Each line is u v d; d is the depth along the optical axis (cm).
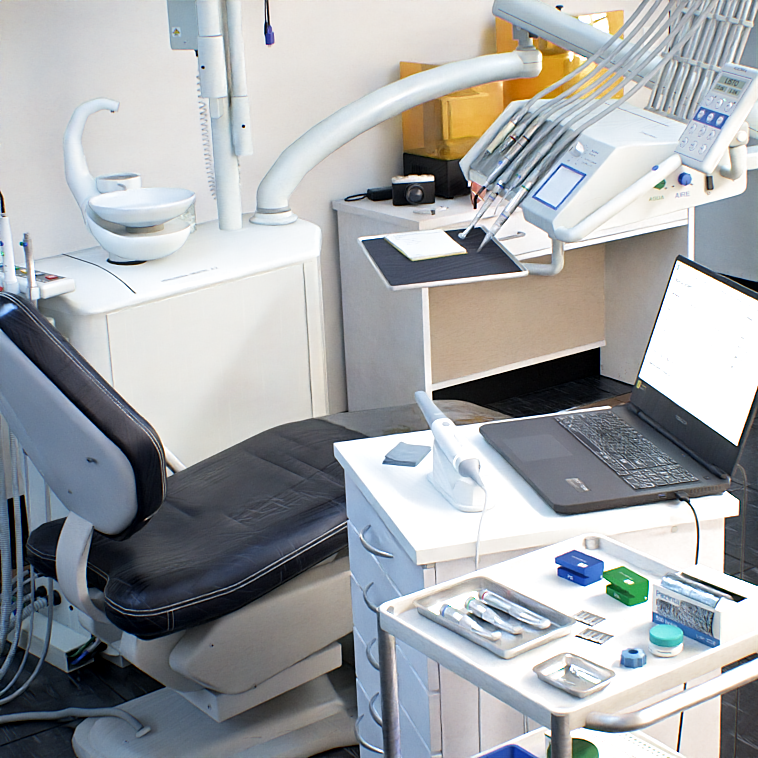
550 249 489.3
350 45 484.5
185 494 336.4
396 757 221.0
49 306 352.7
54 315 353.3
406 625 209.6
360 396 503.5
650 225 511.3
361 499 269.0
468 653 205.1
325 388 407.0
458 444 250.8
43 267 366.9
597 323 563.1
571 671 199.0
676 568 222.7
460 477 251.8
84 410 278.3
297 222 404.8
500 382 548.4
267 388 387.1
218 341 373.4
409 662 251.8
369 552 268.1
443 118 494.0
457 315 525.6
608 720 185.0
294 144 403.0
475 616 215.0
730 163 331.4
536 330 547.2
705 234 666.5
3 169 430.0
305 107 480.2
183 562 307.7
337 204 489.0
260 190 402.5
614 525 240.3
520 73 418.3
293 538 313.1
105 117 443.7
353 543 279.3
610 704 189.9
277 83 472.8
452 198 485.2
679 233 525.1
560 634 207.5
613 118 363.3
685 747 256.7
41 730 347.4
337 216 495.6
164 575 301.8
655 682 193.7
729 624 202.6
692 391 262.7
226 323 374.1
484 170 372.6
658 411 272.5
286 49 472.0
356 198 493.0
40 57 429.0
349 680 349.0
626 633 208.4
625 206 326.2
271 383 387.8
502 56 416.2
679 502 245.3
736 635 204.1
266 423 389.0
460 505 245.8
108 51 439.8
